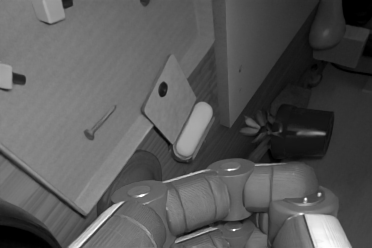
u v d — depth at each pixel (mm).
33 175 188
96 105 223
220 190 115
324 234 94
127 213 97
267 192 116
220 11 286
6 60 158
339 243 91
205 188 114
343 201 736
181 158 323
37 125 190
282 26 413
